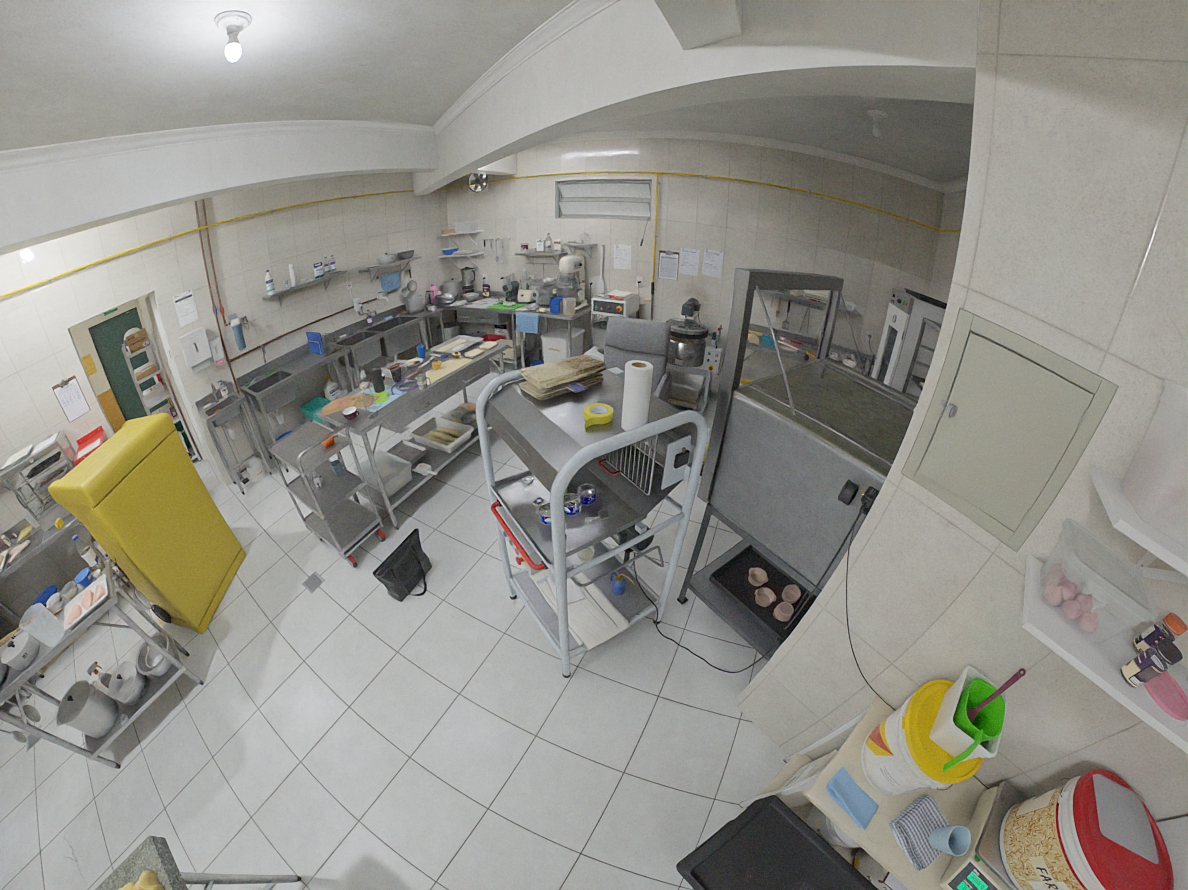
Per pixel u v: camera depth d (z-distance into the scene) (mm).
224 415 2472
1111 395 245
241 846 635
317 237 3133
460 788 1197
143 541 1197
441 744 1378
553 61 1211
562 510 1103
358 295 3935
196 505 1714
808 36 462
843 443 1113
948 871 280
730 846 712
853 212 2734
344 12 656
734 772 1245
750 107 1966
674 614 2078
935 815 406
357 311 3999
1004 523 491
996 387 465
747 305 1253
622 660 1838
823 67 489
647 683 1714
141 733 824
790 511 1328
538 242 4318
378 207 3698
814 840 652
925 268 2593
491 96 1759
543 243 4307
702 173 3252
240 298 2562
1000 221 352
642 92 957
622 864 916
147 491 1281
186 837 540
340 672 1612
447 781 1218
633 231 3927
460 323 5666
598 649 1899
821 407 1331
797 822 724
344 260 3575
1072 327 291
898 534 764
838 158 2495
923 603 704
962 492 581
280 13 516
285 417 3441
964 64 248
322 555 2321
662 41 778
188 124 901
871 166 2361
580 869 900
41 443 939
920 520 701
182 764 818
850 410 1322
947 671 622
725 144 2968
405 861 839
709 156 3114
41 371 928
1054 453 370
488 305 4618
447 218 4792
